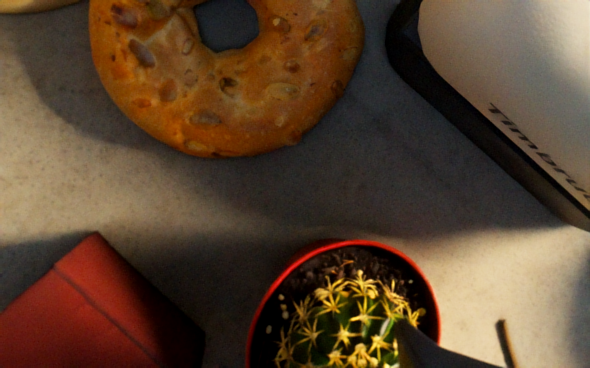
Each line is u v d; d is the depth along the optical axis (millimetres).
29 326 157
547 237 260
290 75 211
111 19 194
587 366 258
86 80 213
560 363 255
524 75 161
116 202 211
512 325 250
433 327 192
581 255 264
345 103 241
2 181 202
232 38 231
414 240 242
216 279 218
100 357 161
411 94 250
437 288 243
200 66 207
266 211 226
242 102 207
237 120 203
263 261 224
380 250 193
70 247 205
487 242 252
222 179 223
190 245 217
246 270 221
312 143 235
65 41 213
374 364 162
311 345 163
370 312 169
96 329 162
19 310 157
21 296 158
